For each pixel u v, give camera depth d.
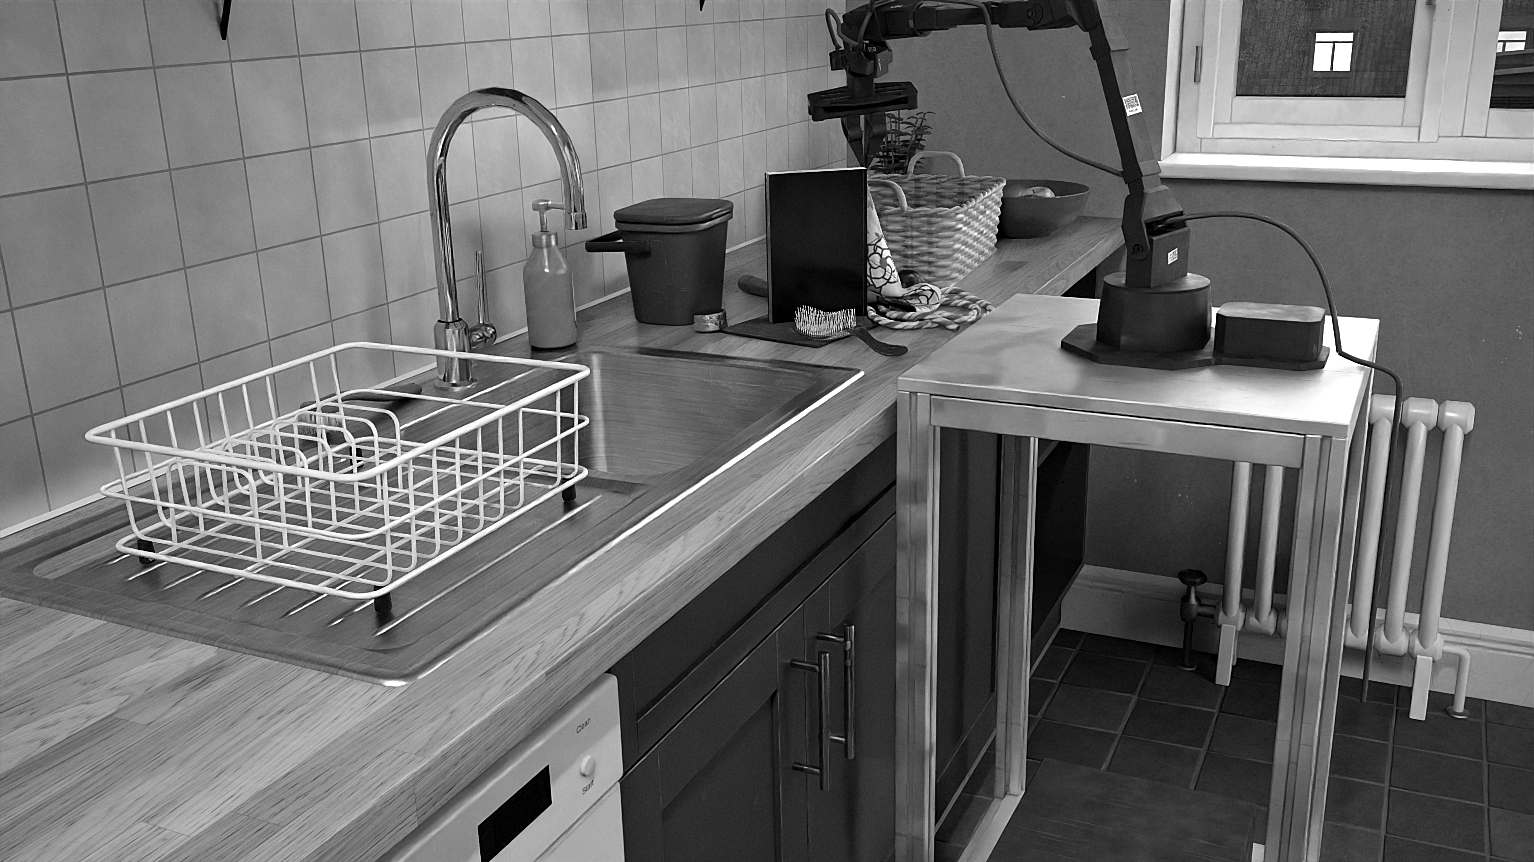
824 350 1.852
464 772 0.927
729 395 1.798
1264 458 1.440
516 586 1.139
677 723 1.298
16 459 1.285
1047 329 1.793
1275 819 1.546
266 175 1.522
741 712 1.424
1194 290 1.622
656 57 2.242
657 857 1.287
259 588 1.164
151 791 0.862
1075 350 1.673
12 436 1.279
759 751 1.497
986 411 1.561
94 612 1.108
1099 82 2.742
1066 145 2.805
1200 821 1.944
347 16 1.607
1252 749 2.594
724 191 2.509
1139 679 2.861
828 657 1.507
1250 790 2.463
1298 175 2.603
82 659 1.038
